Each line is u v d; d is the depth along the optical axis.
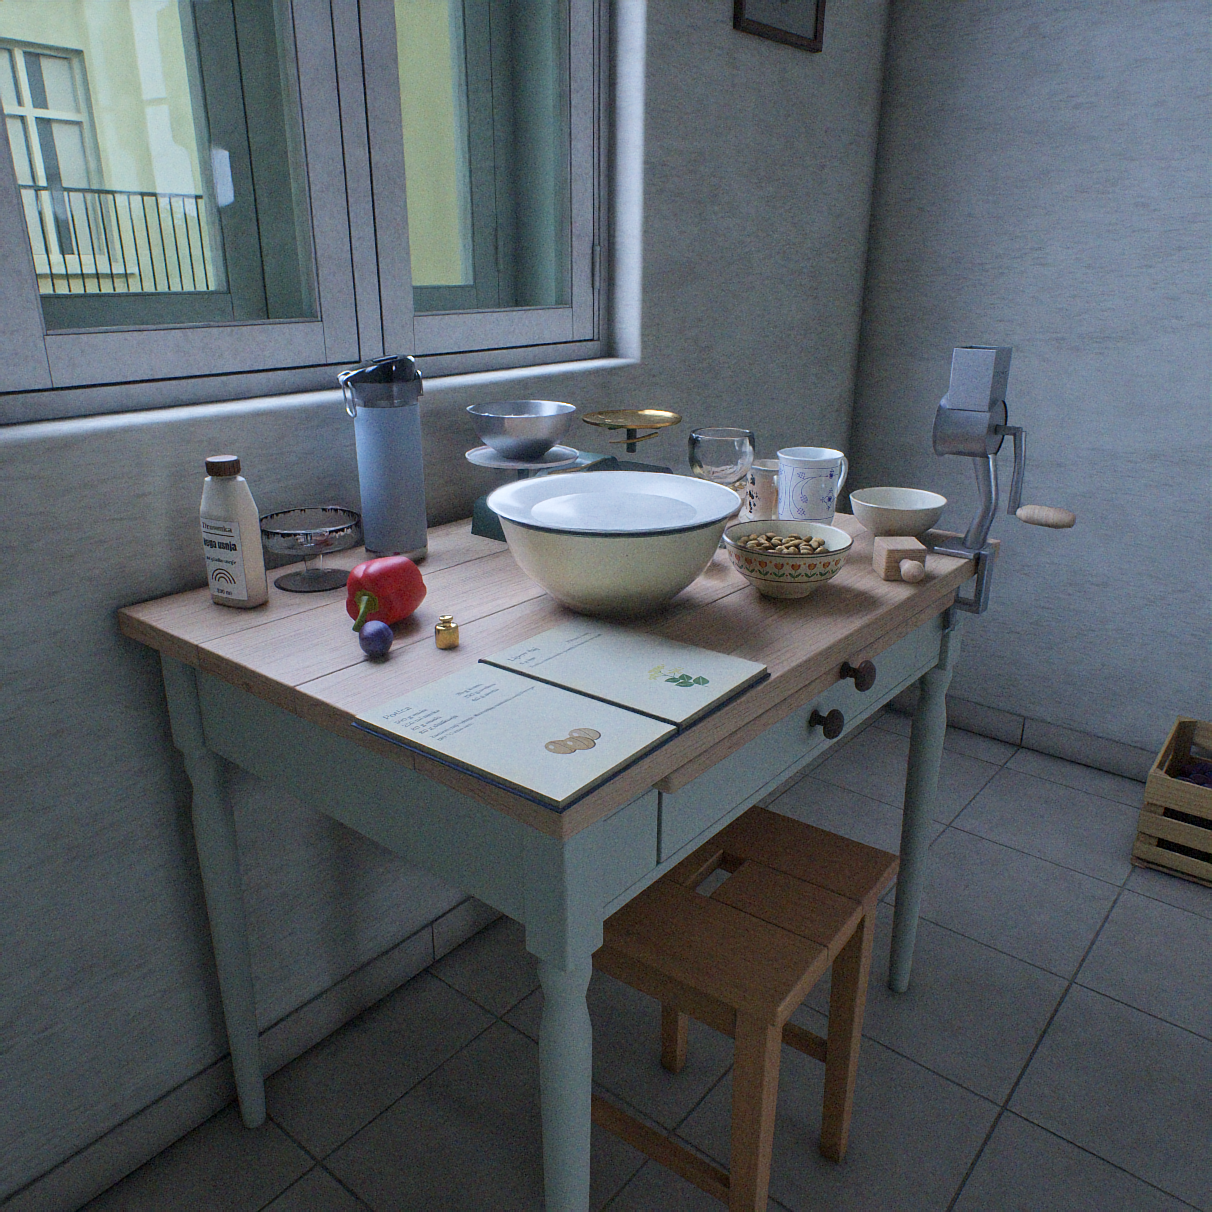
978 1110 1.392
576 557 0.995
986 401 1.238
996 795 2.193
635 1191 1.269
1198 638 2.108
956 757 2.357
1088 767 2.315
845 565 1.272
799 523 1.219
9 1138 1.165
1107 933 1.753
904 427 2.394
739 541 1.180
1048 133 2.048
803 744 1.101
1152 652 2.171
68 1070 1.203
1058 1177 1.295
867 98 2.190
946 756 2.362
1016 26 2.037
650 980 1.071
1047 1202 1.261
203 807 1.190
